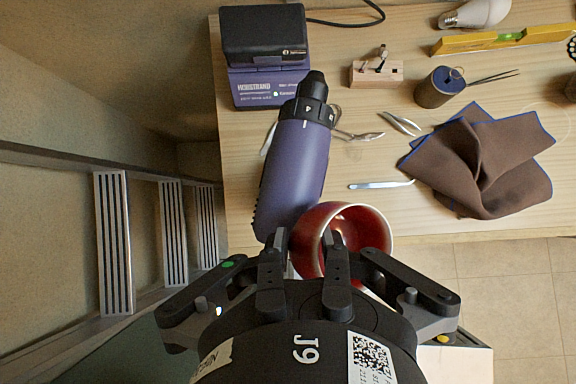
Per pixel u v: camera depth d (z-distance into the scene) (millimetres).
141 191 1029
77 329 609
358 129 500
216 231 1139
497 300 1393
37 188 616
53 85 688
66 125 713
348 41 508
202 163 1390
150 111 959
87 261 740
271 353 70
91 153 791
